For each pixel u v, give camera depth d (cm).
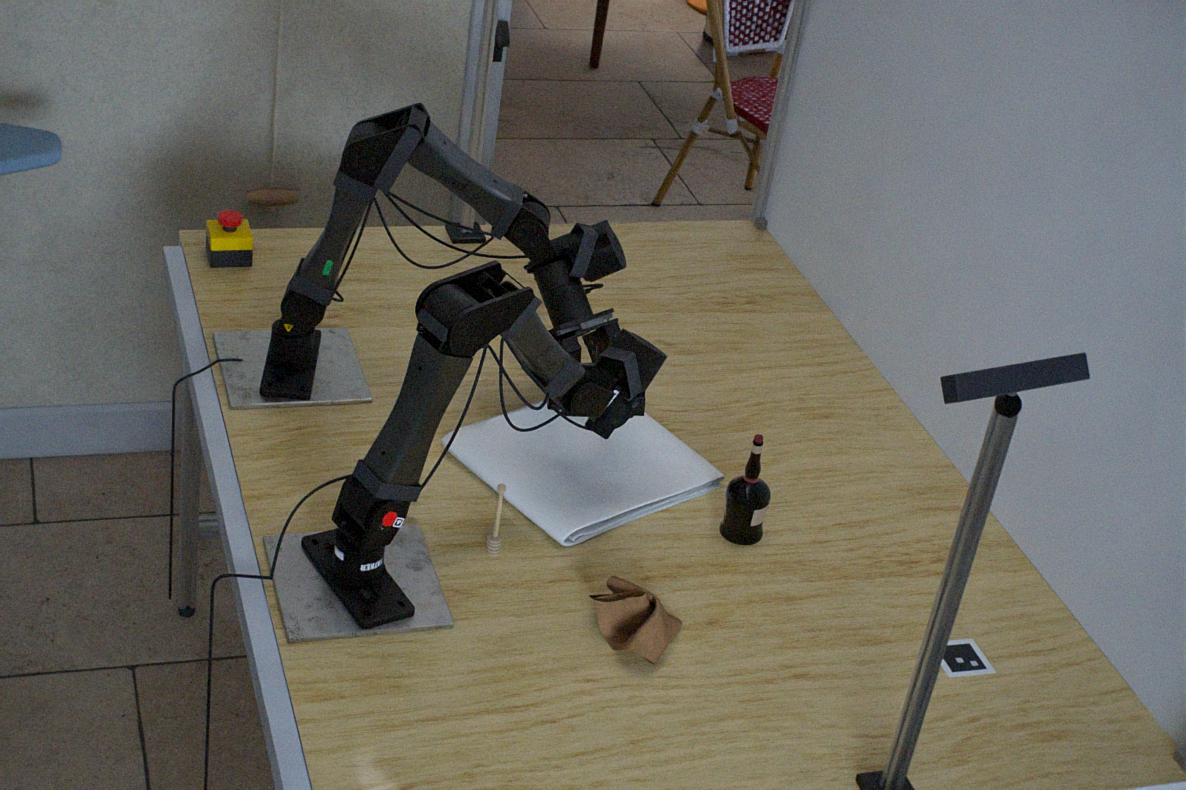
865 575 247.0
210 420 257.9
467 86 362.1
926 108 277.1
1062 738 223.5
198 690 327.2
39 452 380.1
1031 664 235.2
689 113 588.2
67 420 377.8
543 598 233.2
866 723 220.9
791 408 281.8
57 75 338.7
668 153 558.8
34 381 372.3
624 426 266.1
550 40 627.0
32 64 336.2
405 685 215.5
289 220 369.0
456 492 250.5
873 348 297.0
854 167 300.5
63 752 309.7
